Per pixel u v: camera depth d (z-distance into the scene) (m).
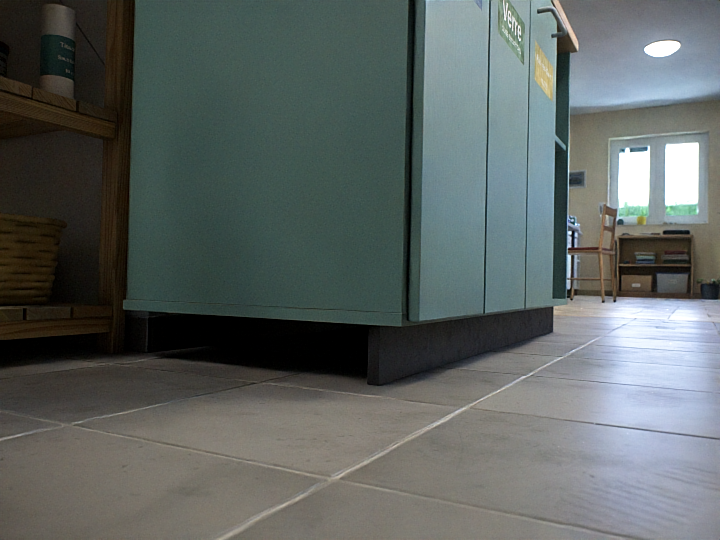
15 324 0.985
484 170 1.085
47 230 1.086
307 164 0.913
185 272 1.023
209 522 0.370
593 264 8.501
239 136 0.976
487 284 1.108
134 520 0.370
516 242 1.284
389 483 0.448
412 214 0.844
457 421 0.652
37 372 0.910
